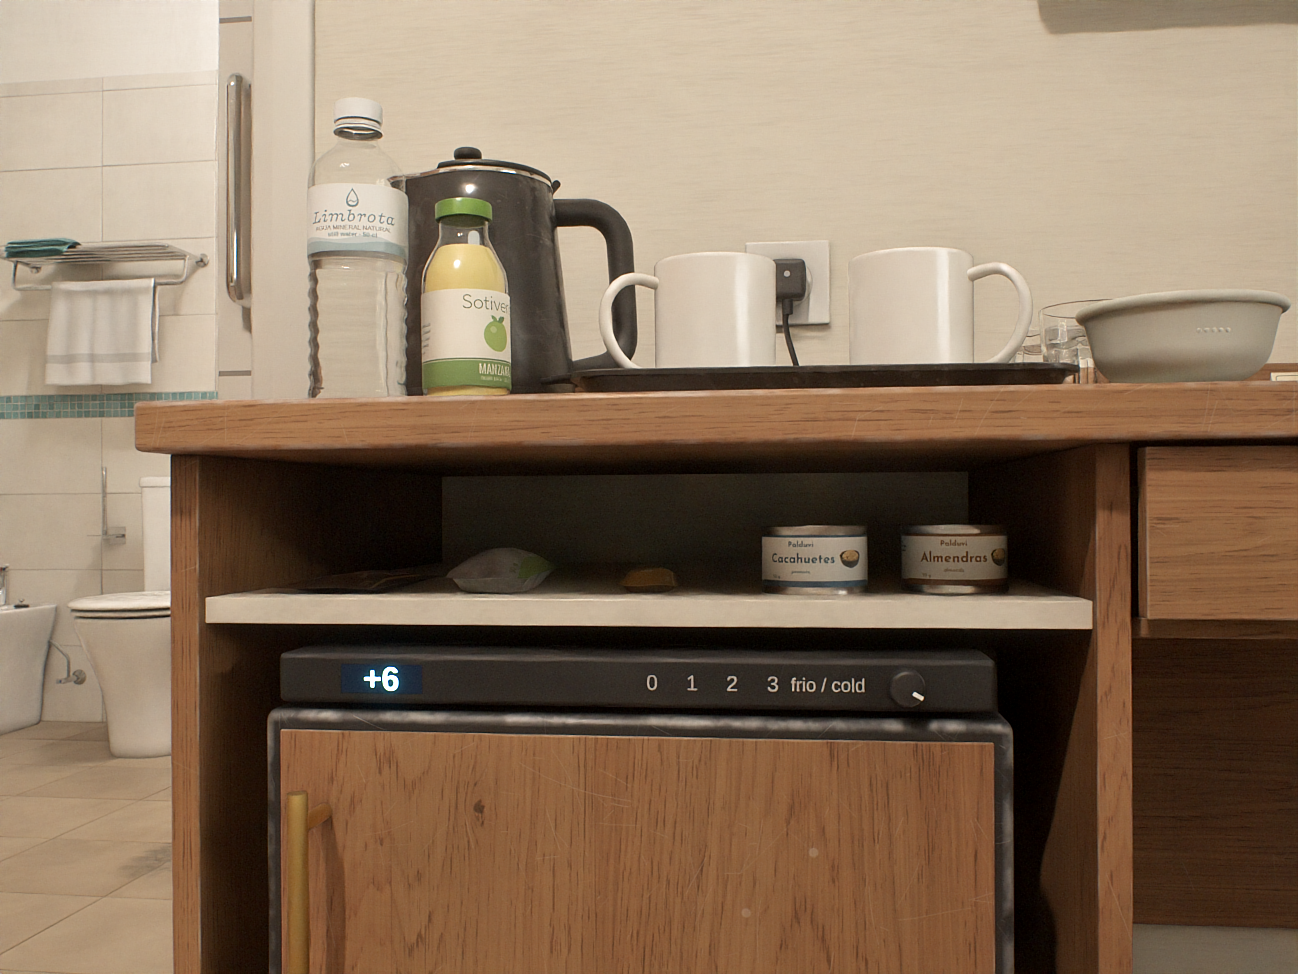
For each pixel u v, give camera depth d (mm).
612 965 666
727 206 1173
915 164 1150
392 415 661
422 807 681
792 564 713
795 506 1162
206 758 719
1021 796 867
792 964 653
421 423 659
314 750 689
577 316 1191
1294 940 1099
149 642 3178
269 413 670
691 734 663
